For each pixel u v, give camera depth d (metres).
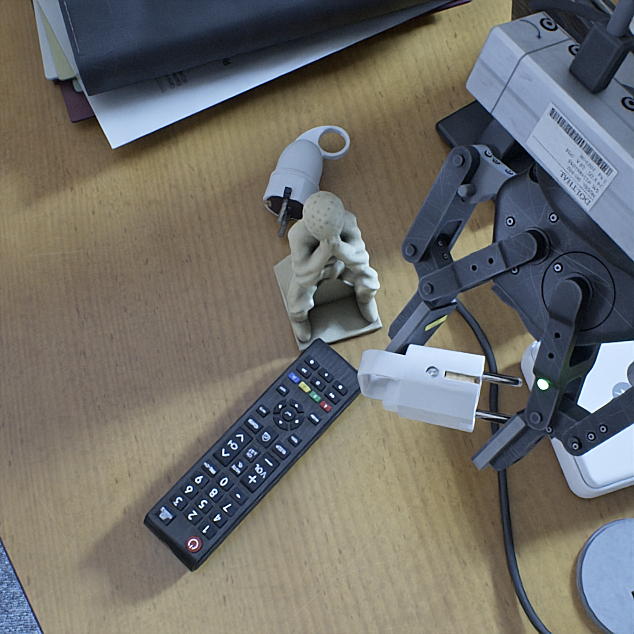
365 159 0.622
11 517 0.530
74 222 0.603
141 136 0.628
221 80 0.614
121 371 0.564
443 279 0.389
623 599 0.512
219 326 0.576
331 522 0.530
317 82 0.645
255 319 0.577
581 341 0.352
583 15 0.312
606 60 0.251
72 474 0.540
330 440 0.548
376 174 0.618
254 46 0.599
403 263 0.593
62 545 0.524
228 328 0.575
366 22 0.633
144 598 0.514
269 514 0.532
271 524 0.530
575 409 0.372
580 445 0.357
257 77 0.615
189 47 0.580
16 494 0.535
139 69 0.581
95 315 0.578
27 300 0.581
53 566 0.520
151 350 0.569
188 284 0.586
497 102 0.277
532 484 0.539
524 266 0.361
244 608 0.512
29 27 0.662
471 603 0.514
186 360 0.567
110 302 0.581
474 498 0.536
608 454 0.515
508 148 0.591
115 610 0.511
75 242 0.597
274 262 0.592
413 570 0.520
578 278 0.343
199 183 0.614
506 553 0.521
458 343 0.572
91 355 0.568
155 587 0.516
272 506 0.533
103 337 0.572
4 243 0.596
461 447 0.547
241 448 0.526
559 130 0.262
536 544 0.526
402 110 0.637
